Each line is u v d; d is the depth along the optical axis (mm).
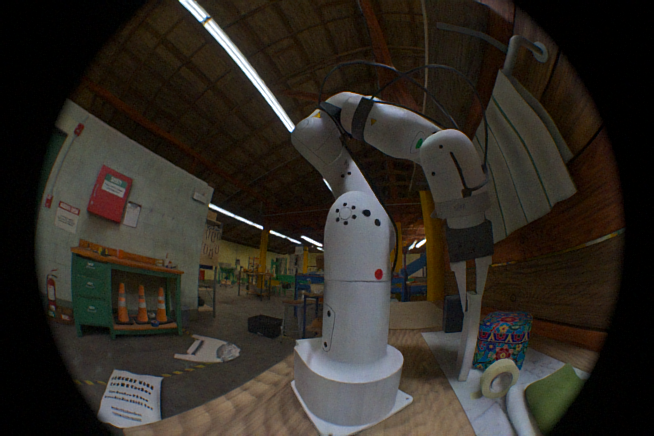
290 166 5046
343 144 308
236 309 3382
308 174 5800
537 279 182
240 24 1028
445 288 882
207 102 2321
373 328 149
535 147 110
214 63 1589
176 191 1894
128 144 923
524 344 96
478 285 172
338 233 177
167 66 1018
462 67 235
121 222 1023
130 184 1020
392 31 1513
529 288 207
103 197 653
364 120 207
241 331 2141
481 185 128
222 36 728
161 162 1551
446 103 401
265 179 5204
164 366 677
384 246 172
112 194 779
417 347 305
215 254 2701
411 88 2823
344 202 181
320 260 6665
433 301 867
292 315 3597
